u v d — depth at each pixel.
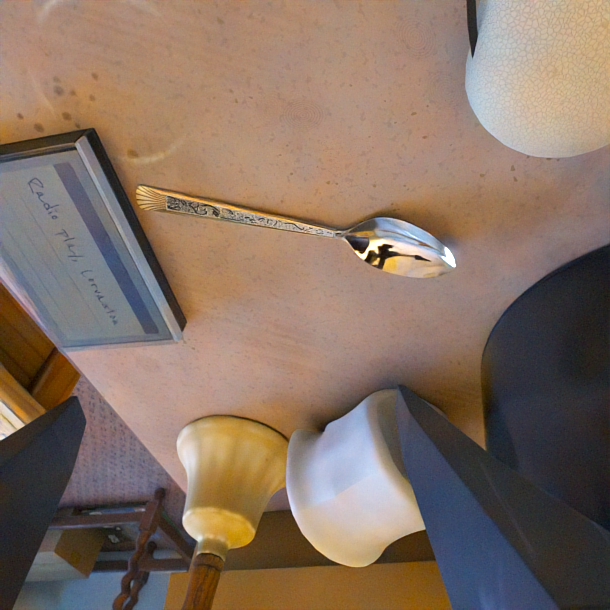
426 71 0.194
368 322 0.275
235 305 0.279
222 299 0.278
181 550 1.878
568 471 0.173
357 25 0.187
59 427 0.134
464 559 0.107
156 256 0.265
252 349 0.299
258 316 0.282
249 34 0.194
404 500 0.248
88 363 0.325
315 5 0.185
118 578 2.147
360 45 0.191
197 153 0.227
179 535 1.880
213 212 0.242
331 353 0.293
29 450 0.122
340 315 0.274
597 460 0.167
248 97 0.209
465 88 0.177
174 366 0.316
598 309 0.206
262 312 0.280
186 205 0.242
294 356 0.298
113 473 1.828
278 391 0.319
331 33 0.190
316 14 0.187
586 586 0.078
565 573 0.080
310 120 0.211
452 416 0.313
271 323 0.284
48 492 0.130
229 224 0.247
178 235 0.255
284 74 0.201
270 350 0.297
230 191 0.236
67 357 0.325
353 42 0.191
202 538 0.316
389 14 0.184
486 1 0.156
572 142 0.168
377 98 0.203
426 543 0.347
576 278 0.226
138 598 1.982
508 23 0.149
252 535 0.325
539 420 0.197
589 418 0.178
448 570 0.117
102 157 0.229
